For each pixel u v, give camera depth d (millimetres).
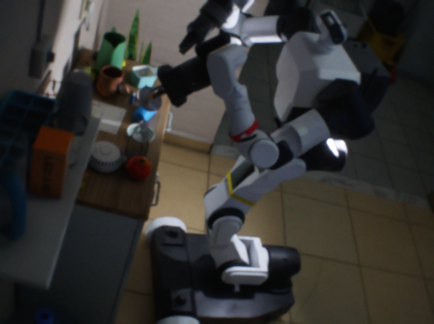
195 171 2987
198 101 2900
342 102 1347
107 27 2604
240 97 1313
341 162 1808
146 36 2636
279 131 1389
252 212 2882
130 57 2342
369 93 1540
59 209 915
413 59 4805
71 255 1635
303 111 1537
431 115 4526
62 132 893
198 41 1573
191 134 3058
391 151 3827
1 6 868
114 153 1574
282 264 2212
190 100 2897
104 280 1719
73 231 1553
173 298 2060
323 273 2700
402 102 4515
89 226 1533
